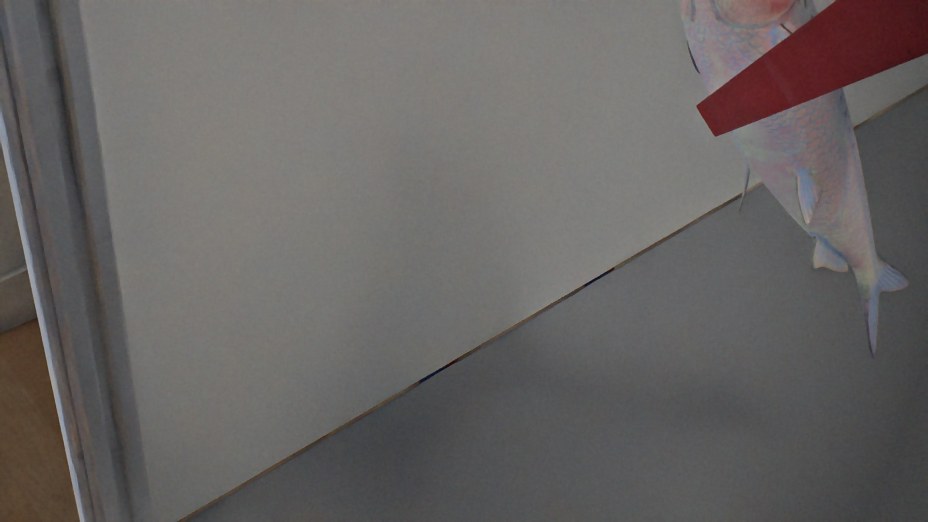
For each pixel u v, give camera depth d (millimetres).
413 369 547
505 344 574
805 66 329
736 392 553
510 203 518
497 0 434
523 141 497
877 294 486
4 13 292
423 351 544
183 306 424
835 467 522
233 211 412
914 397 551
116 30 338
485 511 504
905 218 643
